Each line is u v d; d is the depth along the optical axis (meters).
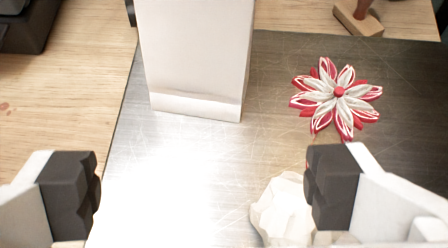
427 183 0.318
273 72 0.374
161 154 0.330
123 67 0.445
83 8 0.492
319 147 0.104
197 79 0.303
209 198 0.311
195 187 0.315
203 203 0.309
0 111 0.415
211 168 0.324
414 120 0.348
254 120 0.347
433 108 0.354
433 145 0.335
